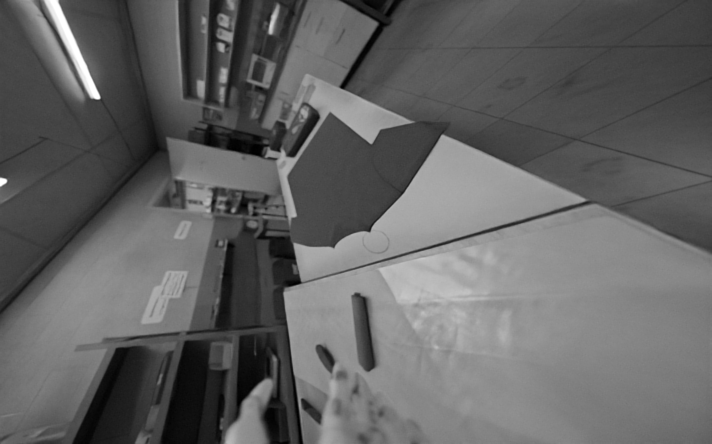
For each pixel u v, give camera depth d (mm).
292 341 511
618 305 128
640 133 520
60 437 834
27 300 1312
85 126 1667
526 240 171
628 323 124
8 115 1092
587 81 619
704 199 435
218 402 1222
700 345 105
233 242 2234
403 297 262
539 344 154
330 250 562
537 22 760
